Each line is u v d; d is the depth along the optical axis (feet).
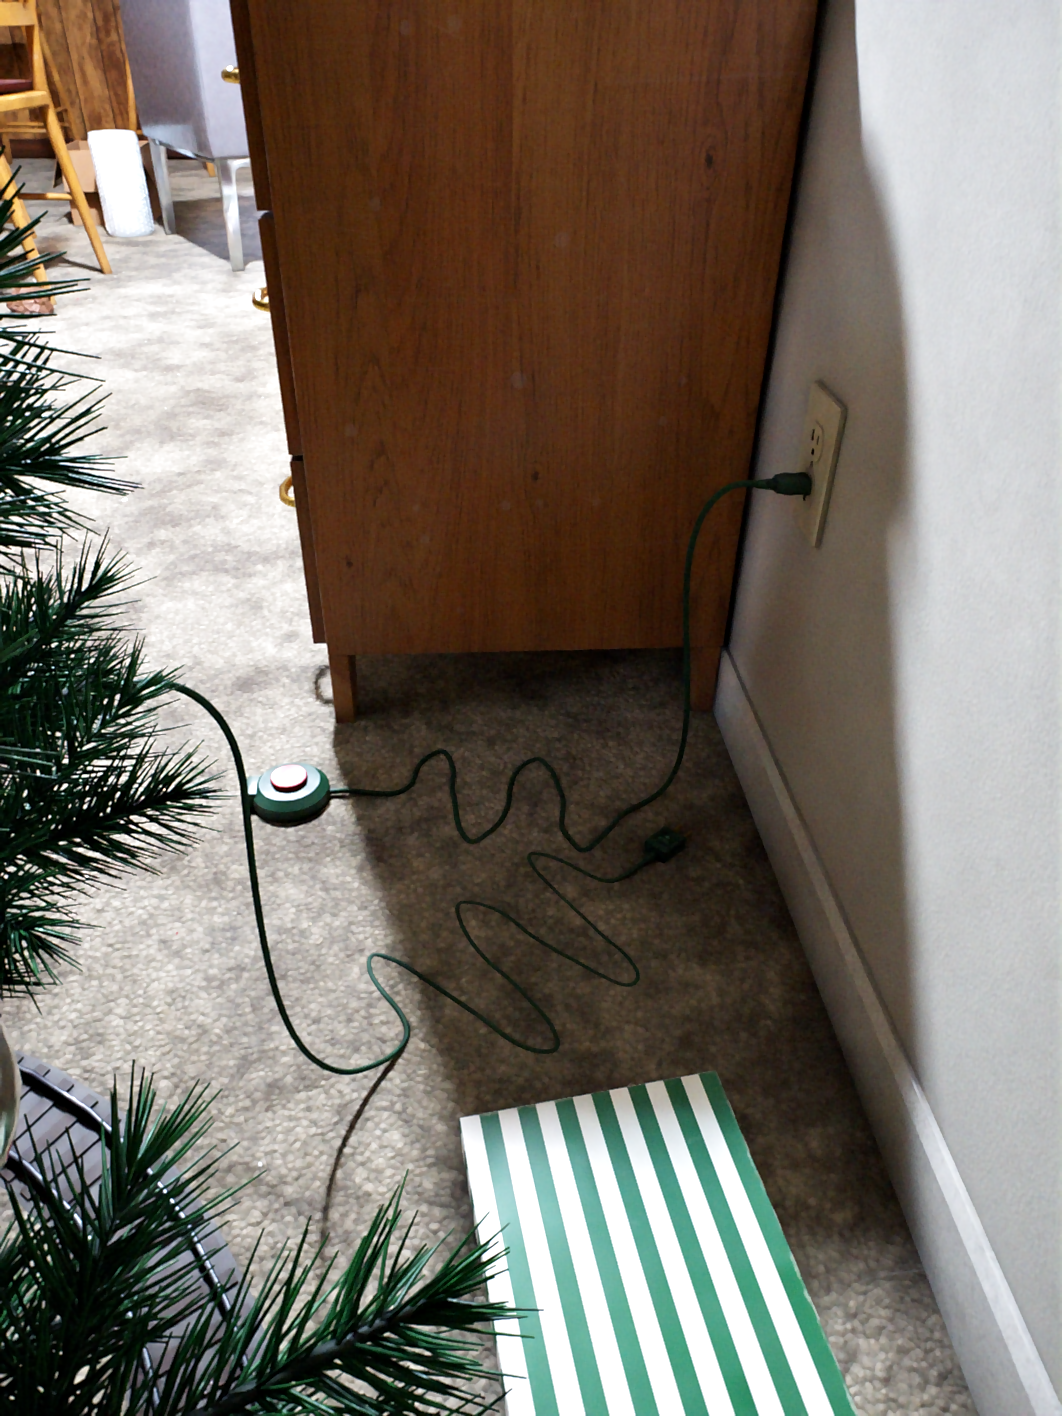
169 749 3.491
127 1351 0.736
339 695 3.570
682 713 3.723
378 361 2.903
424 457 3.081
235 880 2.972
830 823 2.636
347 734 3.582
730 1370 1.720
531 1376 1.707
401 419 3.007
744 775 3.336
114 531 4.906
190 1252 2.075
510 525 3.235
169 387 6.748
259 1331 1.960
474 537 3.250
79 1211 2.148
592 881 2.997
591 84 2.542
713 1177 2.004
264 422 6.216
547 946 2.783
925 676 2.069
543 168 2.645
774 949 2.790
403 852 3.082
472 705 3.740
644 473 3.166
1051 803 1.635
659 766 3.457
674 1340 1.757
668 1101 2.142
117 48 15.452
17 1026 2.538
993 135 1.751
